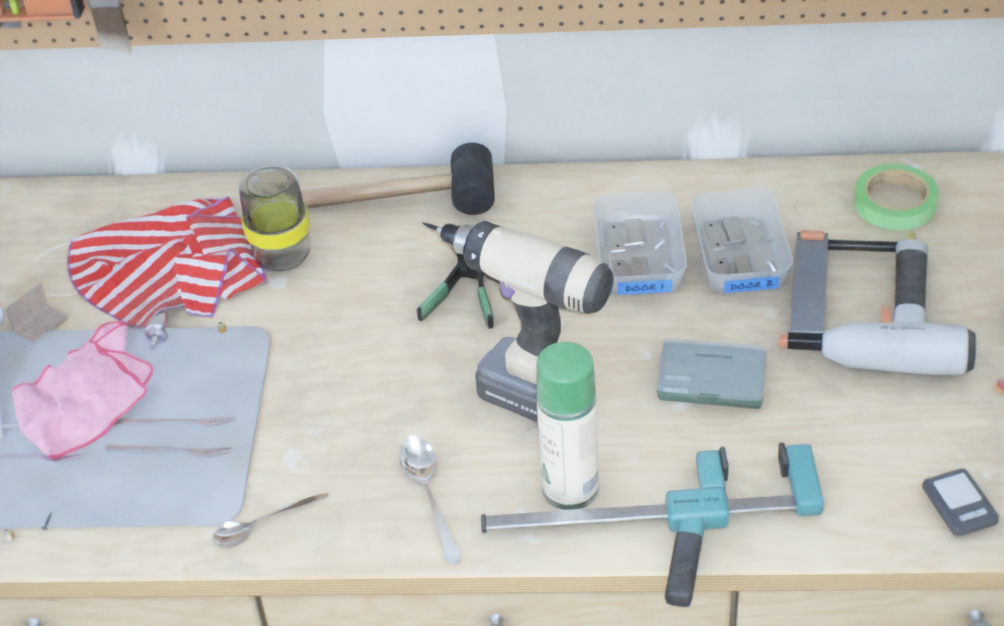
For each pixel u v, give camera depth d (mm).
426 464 1944
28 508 1934
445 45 2193
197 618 1942
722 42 2176
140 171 2365
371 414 2009
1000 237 2157
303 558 1864
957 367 1957
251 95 2263
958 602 1871
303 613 1928
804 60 2192
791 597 1874
